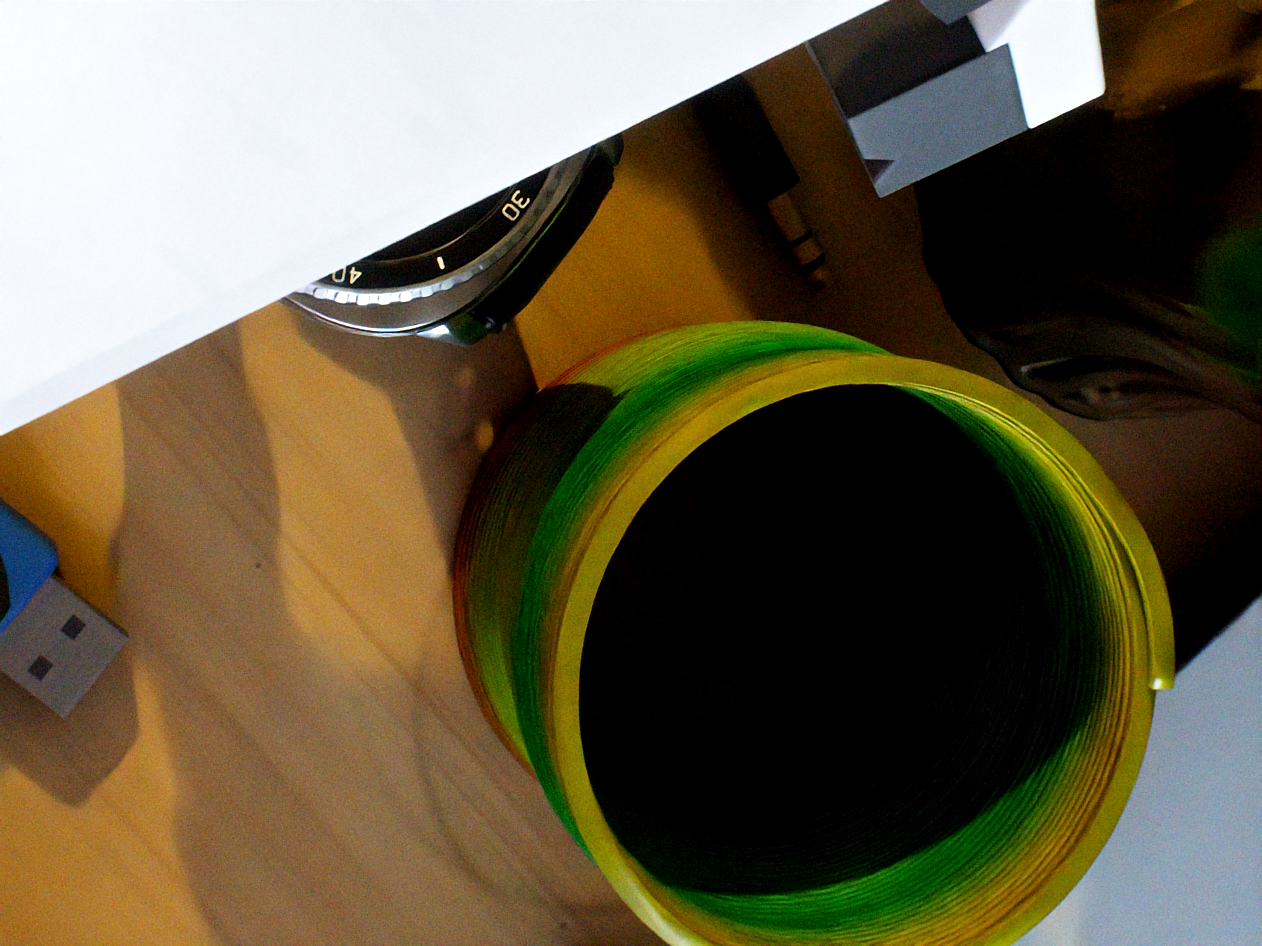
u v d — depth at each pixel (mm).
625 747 306
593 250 306
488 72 85
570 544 248
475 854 301
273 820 294
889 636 315
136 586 291
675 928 241
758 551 311
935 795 287
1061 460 253
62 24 72
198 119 80
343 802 297
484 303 255
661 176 308
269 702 294
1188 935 307
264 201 87
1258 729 310
